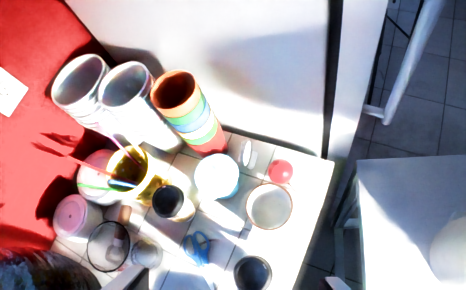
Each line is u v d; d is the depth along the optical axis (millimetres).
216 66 515
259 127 676
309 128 582
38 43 526
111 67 720
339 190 1377
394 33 1679
